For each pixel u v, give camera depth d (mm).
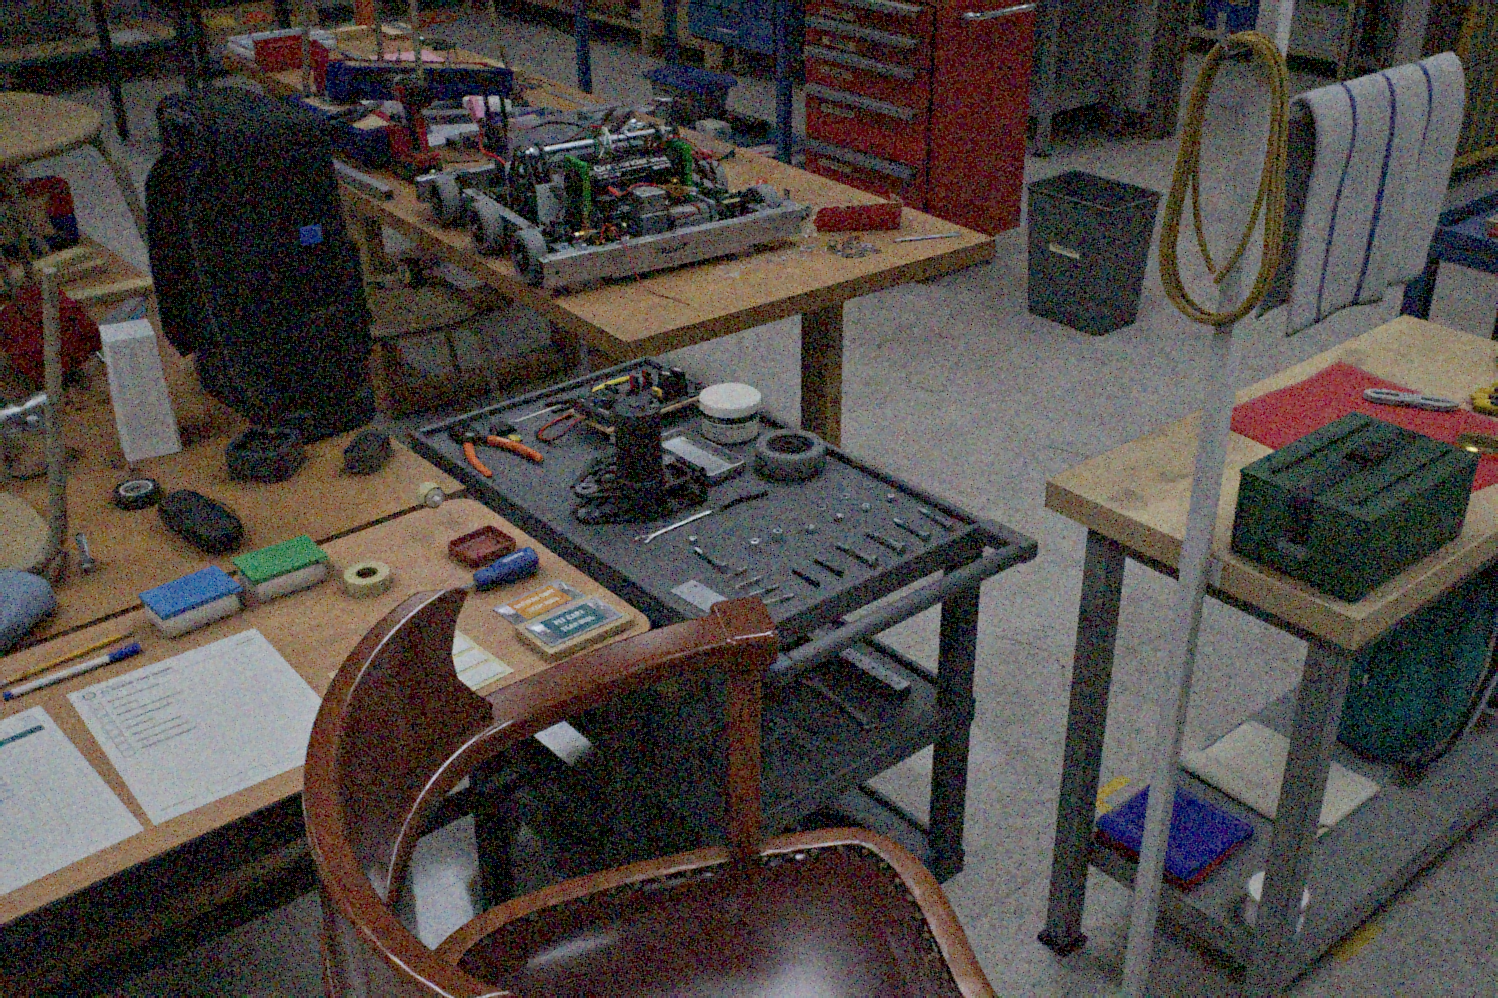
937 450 3921
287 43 4479
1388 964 2355
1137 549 1965
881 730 2143
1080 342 4541
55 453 1851
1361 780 2424
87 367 2562
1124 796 2712
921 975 1525
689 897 1620
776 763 2080
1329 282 1801
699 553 2006
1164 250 1681
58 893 1424
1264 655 3094
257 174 2115
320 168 2164
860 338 4583
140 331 2204
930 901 1623
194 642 1793
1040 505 3658
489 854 2304
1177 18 6286
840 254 3040
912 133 4724
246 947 2408
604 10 8267
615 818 1929
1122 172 6067
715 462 2238
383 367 4018
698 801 1993
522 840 2624
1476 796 2394
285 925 2450
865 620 1831
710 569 1976
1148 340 4549
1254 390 2293
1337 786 2408
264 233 2149
